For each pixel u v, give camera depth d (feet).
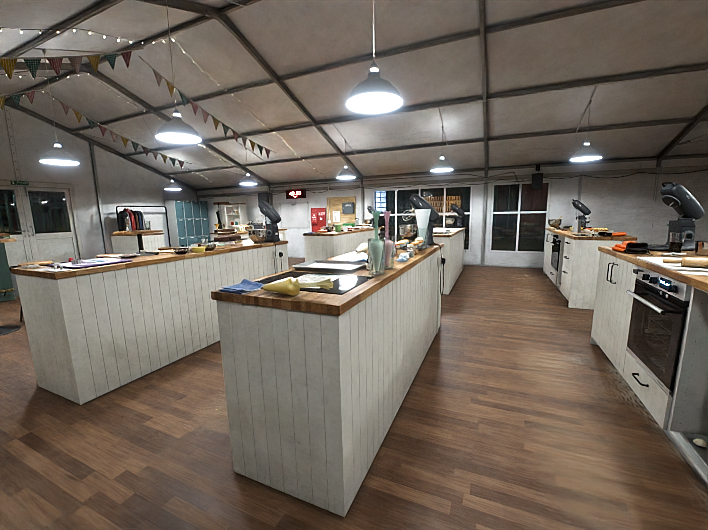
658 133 16.679
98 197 25.973
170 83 16.355
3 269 15.970
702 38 11.163
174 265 8.798
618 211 19.892
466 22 11.853
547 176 21.124
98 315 7.113
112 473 4.987
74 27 11.489
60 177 23.660
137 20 11.963
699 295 4.802
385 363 5.531
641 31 11.239
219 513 4.291
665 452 5.155
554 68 13.402
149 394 7.274
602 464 4.966
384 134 19.976
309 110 18.470
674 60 12.243
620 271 7.545
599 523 4.010
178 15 12.307
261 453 4.665
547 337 10.109
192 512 4.307
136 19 11.850
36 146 22.270
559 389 7.134
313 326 3.901
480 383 7.484
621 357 7.206
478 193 23.294
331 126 19.853
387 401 5.761
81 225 25.093
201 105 19.119
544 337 10.116
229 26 12.908
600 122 16.435
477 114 17.070
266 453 4.621
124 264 7.544
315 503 4.377
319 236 18.197
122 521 4.174
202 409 6.677
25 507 4.368
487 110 16.659
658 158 18.619
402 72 14.702
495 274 20.540
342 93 16.620
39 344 7.243
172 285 8.771
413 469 4.994
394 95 6.636
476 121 17.667
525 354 8.945
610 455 5.144
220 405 6.813
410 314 7.072
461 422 6.100
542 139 18.568
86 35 12.435
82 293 6.806
